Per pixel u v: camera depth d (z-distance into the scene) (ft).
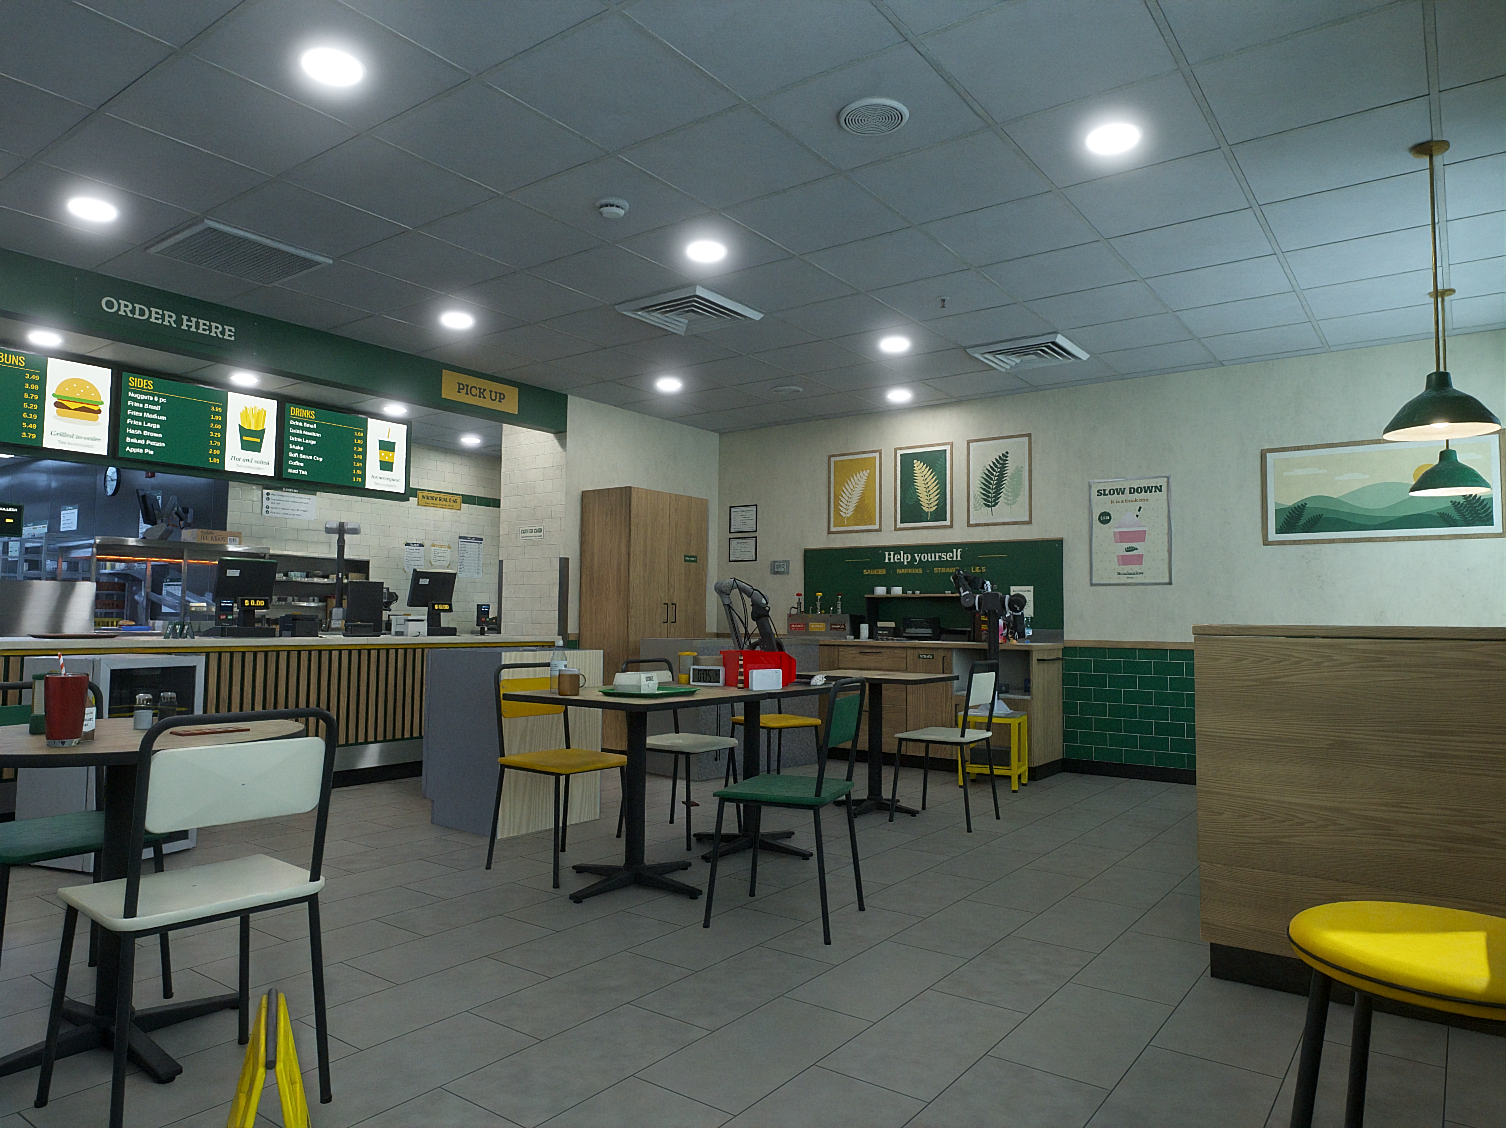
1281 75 9.874
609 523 23.855
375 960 9.685
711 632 28.507
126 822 7.735
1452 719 8.469
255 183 12.598
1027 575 23.208
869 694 17.690
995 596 20.395
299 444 24.919
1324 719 9.037
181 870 7.300
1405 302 16.733
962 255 14.808
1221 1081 7.308
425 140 11.412
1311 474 19.858
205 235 14.179
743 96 10.379
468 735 15.640
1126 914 11.490
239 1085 3.660
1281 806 9.204
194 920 6.377
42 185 12.724
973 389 23.306
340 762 19.263
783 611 27.394
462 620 32.543
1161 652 21.362
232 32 9.336
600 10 8.938
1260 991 9.116
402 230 14.080
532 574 24.655
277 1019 3.534
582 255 14.974
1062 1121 6.696
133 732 7.853
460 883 12.519
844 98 10.397
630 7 8.889
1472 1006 3.429
